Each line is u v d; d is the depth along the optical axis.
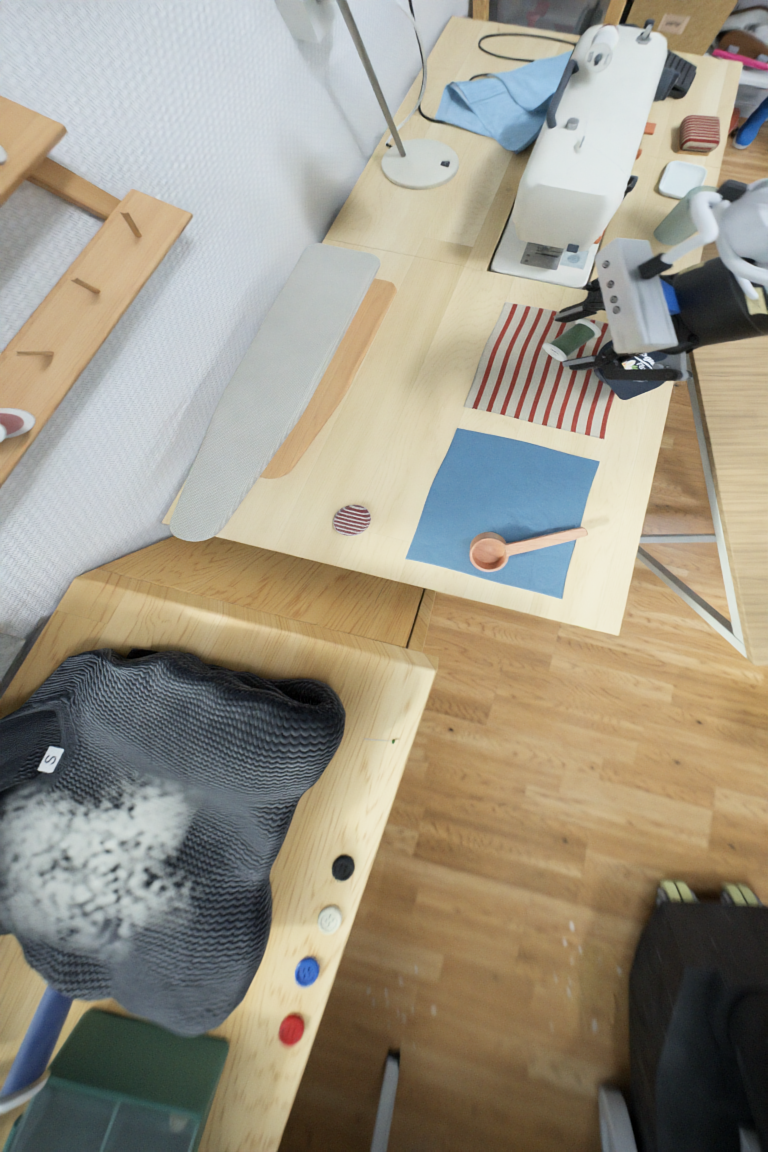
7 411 0.248
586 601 0.431
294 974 0.284
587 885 0.887
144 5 0.267
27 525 0.317
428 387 0.504
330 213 0.587
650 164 0.620
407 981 0.838
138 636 0.350
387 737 0.329
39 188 0.248
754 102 1.540
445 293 0.546
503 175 0.611
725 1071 0.694
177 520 0.358
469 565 0.440
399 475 0.471
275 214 0.470
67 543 0.358
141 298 0.342
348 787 0.319
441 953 0.852
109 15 0.251
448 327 0.531
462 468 0.473
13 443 0.253
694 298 0.204
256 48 0.363
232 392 0.395
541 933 0.863
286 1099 0.267
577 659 1.021
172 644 0.348
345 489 0.465
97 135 0.268
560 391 0.504
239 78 0.358
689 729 0.977
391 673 0.343
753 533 0.567
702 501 1.144
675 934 0.779
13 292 0.254
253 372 0.402
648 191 0.604
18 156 0.205
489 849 0.905
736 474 0.592
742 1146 0.630
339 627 0.375
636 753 0.962
